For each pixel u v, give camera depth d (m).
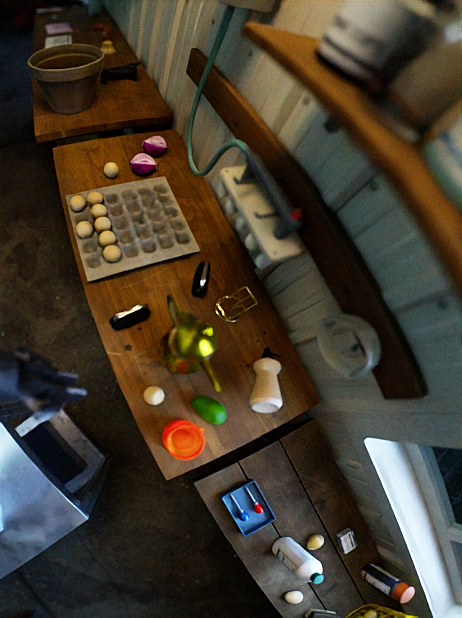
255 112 0.528
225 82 0.549
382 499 0.579
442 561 0.496
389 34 0.164
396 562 0.579
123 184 0.746
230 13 0.368
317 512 0.664
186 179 0.843
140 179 0.794
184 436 0.588
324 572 0.590
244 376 0.682
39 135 0.715
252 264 0.841
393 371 0.439
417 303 0.395
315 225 0.495
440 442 0.393
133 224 0.691
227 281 0.759
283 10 0.356
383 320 0.429
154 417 0.588
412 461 0.580
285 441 0.719
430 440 0.413
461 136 0.167
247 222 0.510
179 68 0.771
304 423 0.761
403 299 0.407
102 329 0.621
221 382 0.661
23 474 0.538
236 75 0.555
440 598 0.443
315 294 0.626
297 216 0.440
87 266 0.637
